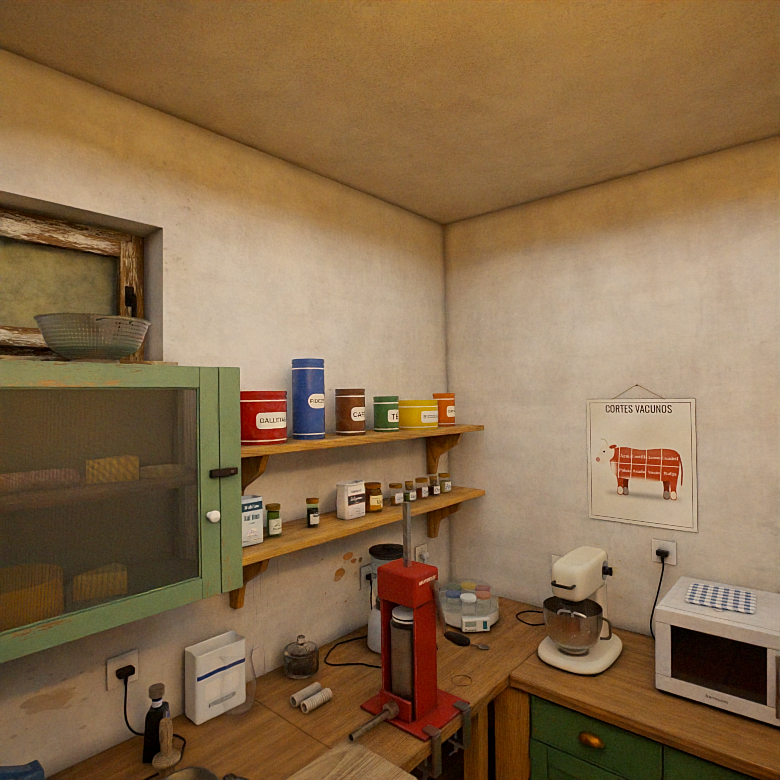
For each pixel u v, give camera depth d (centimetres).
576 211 216.3
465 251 252.8
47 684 126.5
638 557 199.7
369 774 124.2
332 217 203.7
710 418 183.8
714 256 183.0
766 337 172.8
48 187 129.5
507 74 137.3
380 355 223.0
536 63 132.7
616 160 189.3
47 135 129.5
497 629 205.2
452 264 257.9
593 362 211.6
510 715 174.1
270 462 178.9
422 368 245.1
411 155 184.0
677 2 111.2
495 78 139.0
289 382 186.0
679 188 190.4
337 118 158.4
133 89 140.7
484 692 161.3
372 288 220.2
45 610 98.7
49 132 129.8
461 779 213.6
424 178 203.8
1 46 121.2
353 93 145.2
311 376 171.8
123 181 143.6
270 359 180.0
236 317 170.2
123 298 152.1
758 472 174.1
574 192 216.9
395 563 157.1
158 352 153.4
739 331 178.0
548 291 224.6
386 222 228.0
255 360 175.3
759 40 123.2
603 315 209.0
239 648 156.6
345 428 186.4
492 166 193.7
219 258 165.9
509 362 236.9
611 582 206.3
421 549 239.9
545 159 188.2
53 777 125.2
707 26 118.6
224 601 164.2
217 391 126.6
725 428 180.7
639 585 199.3
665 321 193.7
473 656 184.1
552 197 223.3
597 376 210.5
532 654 185.2
